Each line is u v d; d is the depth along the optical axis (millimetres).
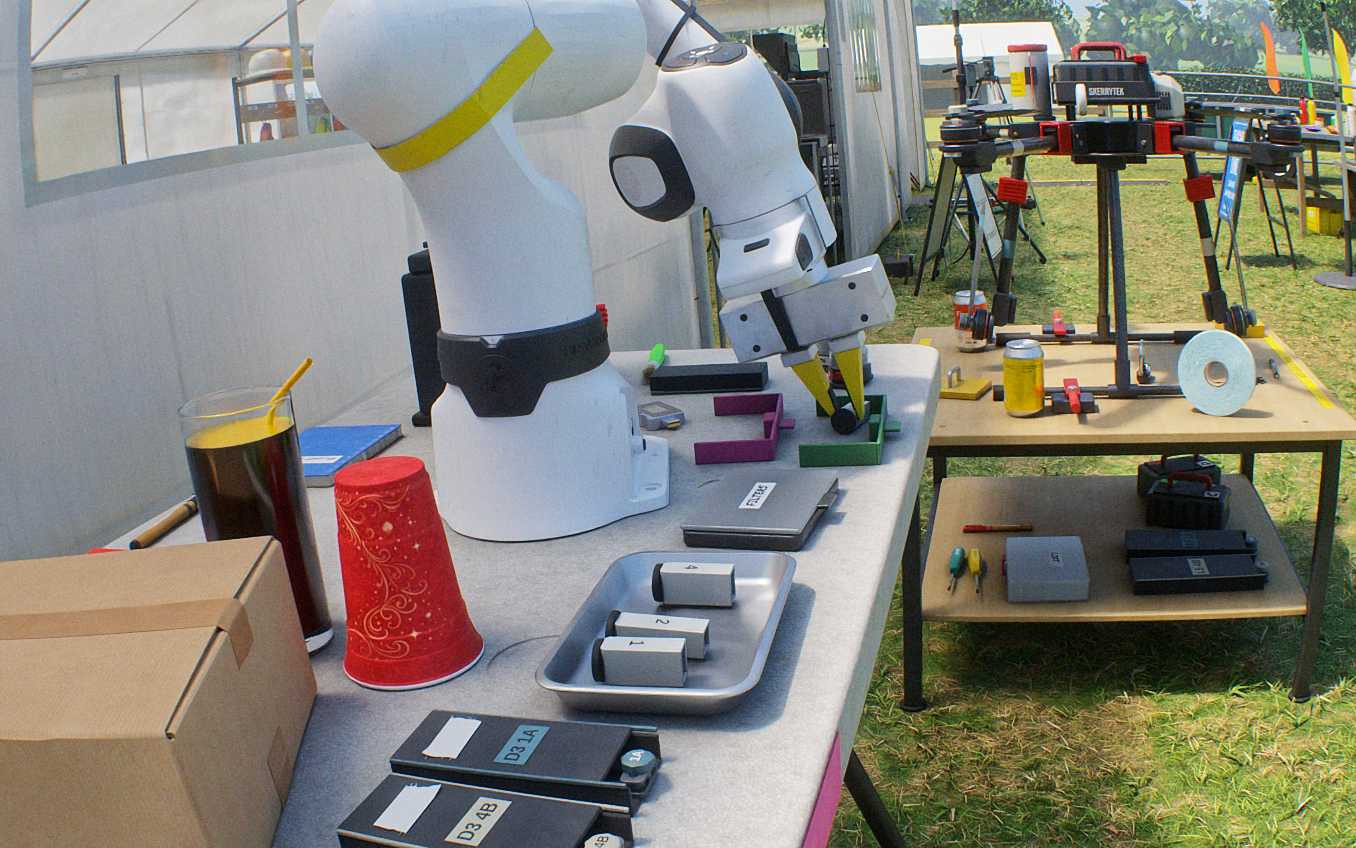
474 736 497
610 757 471
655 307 2753
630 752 475
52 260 966
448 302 767
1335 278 5077
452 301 763
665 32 981
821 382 943
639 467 879
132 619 453
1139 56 1703
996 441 1685
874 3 7688
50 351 968
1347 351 3763
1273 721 1614
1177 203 8773
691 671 566
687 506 815
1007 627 2129
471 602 686
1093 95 1764
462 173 715
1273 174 5404
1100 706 1798
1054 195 9812
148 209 1102
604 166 2427
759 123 835
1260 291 5027
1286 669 1779
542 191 739
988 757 1691
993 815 1556
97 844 367
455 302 761
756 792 464
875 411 990
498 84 701
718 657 577
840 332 905
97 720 366
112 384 1055
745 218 860
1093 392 1800
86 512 1014
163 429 1132
